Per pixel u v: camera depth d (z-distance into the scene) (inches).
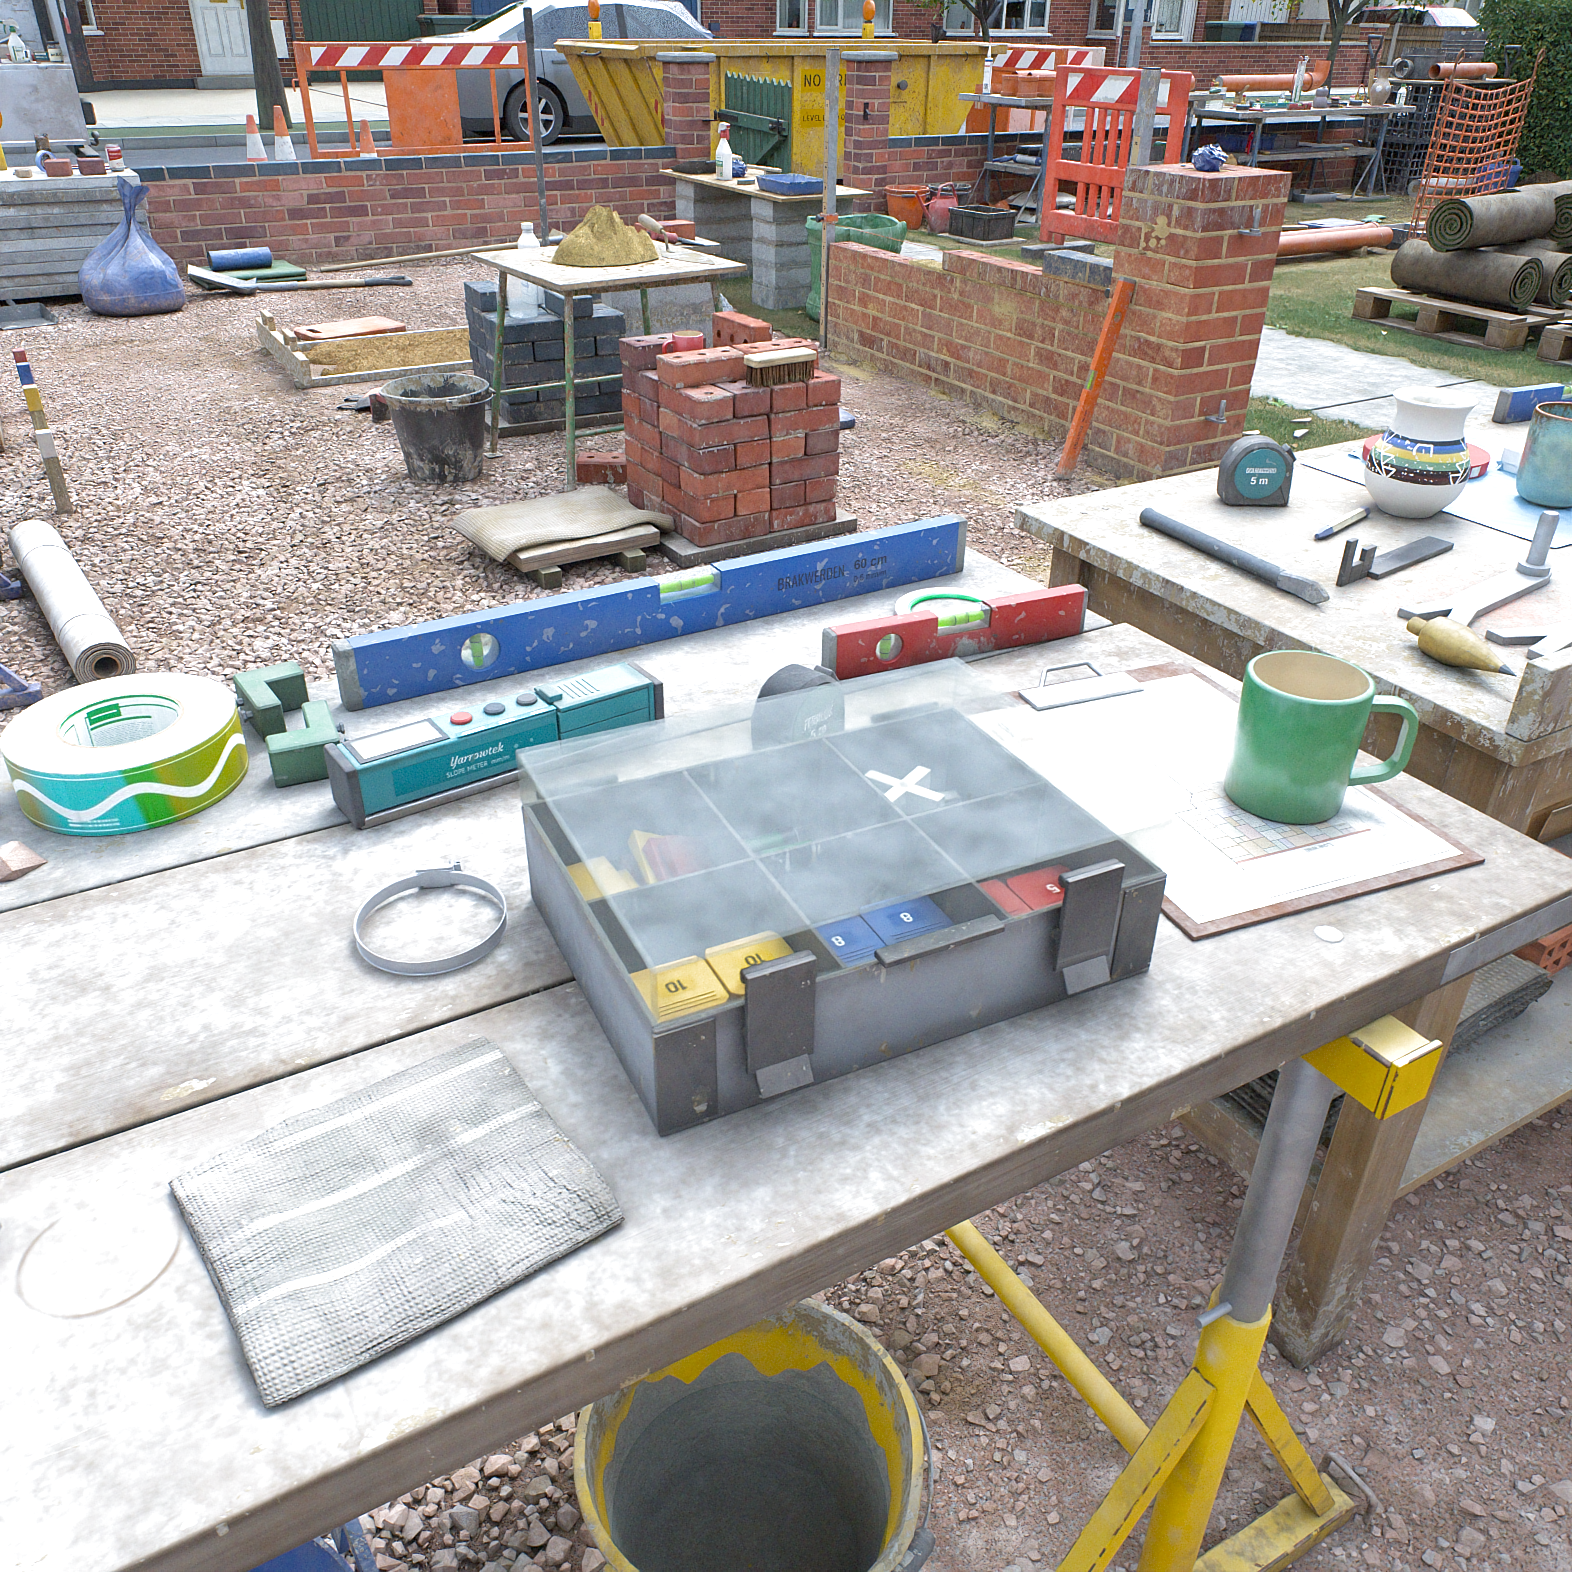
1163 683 41.56
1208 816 34.71
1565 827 72.27
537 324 168.95
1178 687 41.32
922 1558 40.06
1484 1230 61.78
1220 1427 38.31
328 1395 20.19
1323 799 33.97
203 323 232.46
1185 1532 41.18
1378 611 45.93
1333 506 55.67
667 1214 23.28
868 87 328.53
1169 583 48.42
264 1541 19.13
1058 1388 54.56
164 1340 20.99
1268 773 33.91
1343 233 304.38
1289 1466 44.10
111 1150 24.45
